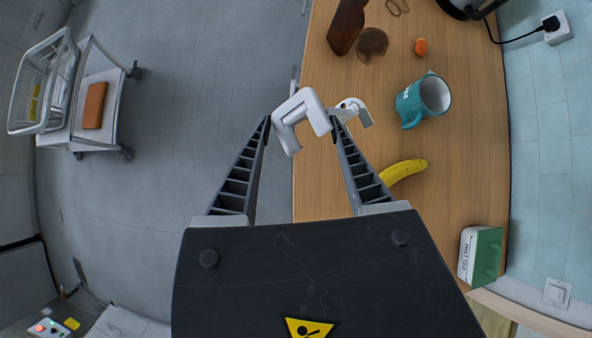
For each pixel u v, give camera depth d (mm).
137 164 731
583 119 458
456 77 570
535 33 573
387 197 110
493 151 621
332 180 402
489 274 482
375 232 71
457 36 589
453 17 584
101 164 557
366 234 69
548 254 514
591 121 439
